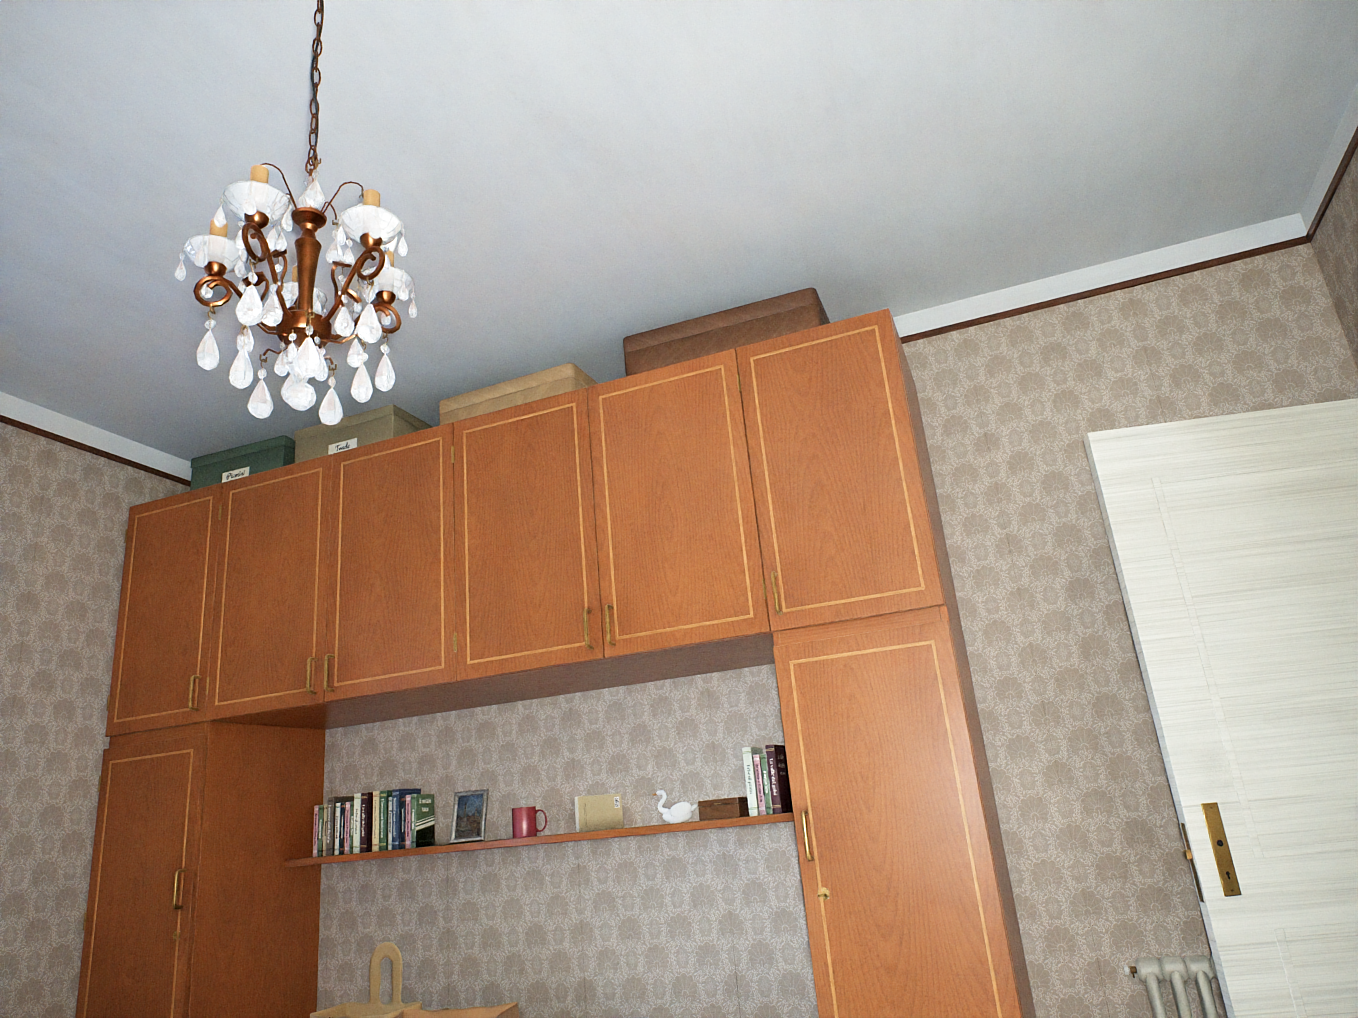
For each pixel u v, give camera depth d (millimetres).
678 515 2715
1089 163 2566
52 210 2358
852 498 2538
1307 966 2053
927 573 2410
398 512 3092
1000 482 2999
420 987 3243
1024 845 2690
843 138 2377
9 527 3143
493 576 2888
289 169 2297
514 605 2832
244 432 3695
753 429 2704
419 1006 2672
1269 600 2304
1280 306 2840
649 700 3229
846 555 2501
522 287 2893
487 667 2807
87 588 3367
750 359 2768
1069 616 2815
